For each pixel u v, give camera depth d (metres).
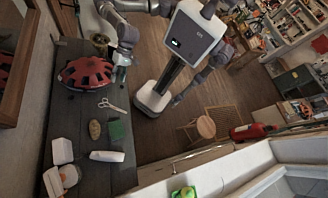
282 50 3.673
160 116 1.802
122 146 0.623
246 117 2.606
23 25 0.428
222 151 1.122
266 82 3.675
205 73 0.936
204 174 0.635
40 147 0.509
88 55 0.749
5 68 0.344
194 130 1.942
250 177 0.746
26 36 0.433
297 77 3.291
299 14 3.538
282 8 3.826
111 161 0.553
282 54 3.915
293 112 2.395
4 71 0.340
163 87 1.506
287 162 0.851
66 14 0.873
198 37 0.679
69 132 0.560
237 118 2.468
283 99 3.669
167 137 1.713
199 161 0.937
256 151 0.858
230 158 0.743
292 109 2.428
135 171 0.602
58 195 0.323
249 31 2.487
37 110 0.503
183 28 0.684
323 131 0.881
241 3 4.475
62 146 0.444
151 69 2.095
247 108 2.751
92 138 0.566
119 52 0.513
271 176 0.743
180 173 0.591
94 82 0.620
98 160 0.541
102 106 0.658
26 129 0.433
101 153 0.544
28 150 0.436
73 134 0.563
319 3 3.196
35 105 0.492
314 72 3.131
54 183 0.330
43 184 0.465
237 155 0.775
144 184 0.690
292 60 3.734
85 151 0.555
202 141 1.918
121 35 0.478
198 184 0.602
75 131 0.570
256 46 2.431
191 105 2.127
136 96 1.500
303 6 3.458
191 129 1.927
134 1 0.642
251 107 2.831
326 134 0.703
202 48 0.712
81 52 0.739
